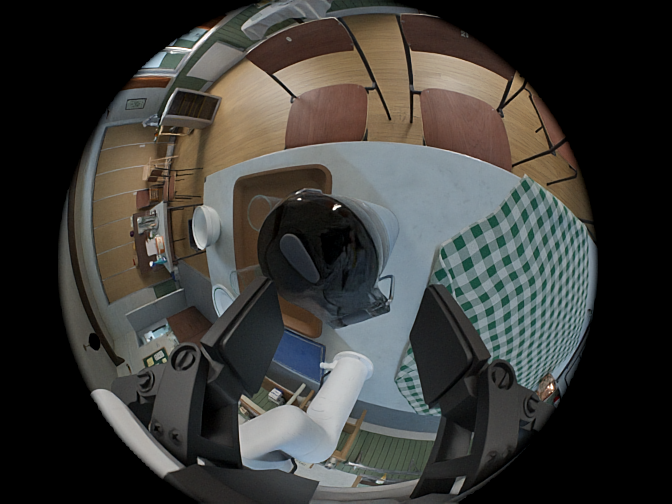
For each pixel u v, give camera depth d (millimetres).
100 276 1111
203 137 1609
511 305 202
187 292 3282
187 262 2706
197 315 2917
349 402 291
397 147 247
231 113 1262
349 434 1492
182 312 2864
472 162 188
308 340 474
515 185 147
